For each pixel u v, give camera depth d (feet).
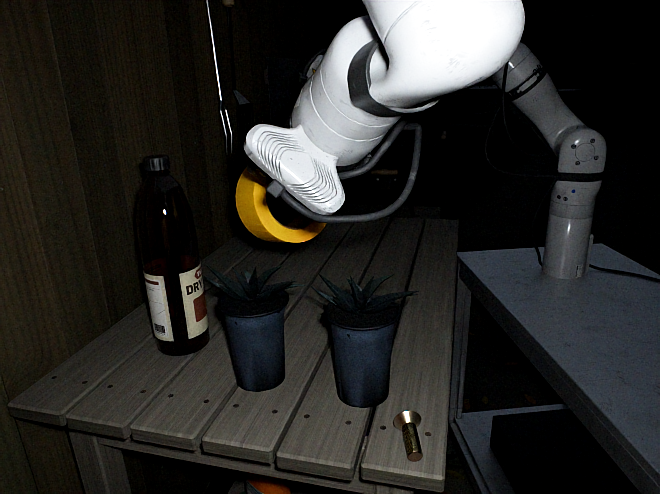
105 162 2.625
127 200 2.857
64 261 2.404
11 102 2.073
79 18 2.380
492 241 10.815
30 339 2.227
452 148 23.109
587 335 2.847
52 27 2.254
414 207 7.472
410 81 0.817
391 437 1.759
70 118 2.398
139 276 2.950
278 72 4.742
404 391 2.009
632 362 2.574
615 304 3.202
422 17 0.744
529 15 45.366
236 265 3.434
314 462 1.668
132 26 2.747
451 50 0.746
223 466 2.036
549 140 3.545
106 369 2.218
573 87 57.107
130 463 2.977
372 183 6.393
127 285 2.868
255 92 4.483
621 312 3.096
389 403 1.939
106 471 2.257
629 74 24.083
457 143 24.282
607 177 16.570
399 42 0.789
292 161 1.228
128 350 2.369
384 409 1.906
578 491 3.401
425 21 0.743
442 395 1.976
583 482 3.474
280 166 1.219
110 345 2.418
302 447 1.724
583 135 3.252
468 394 5.778
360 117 1.070
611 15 25.651
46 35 2.185
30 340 2.227
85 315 2.555
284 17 5.079
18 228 2.119
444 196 14.670
